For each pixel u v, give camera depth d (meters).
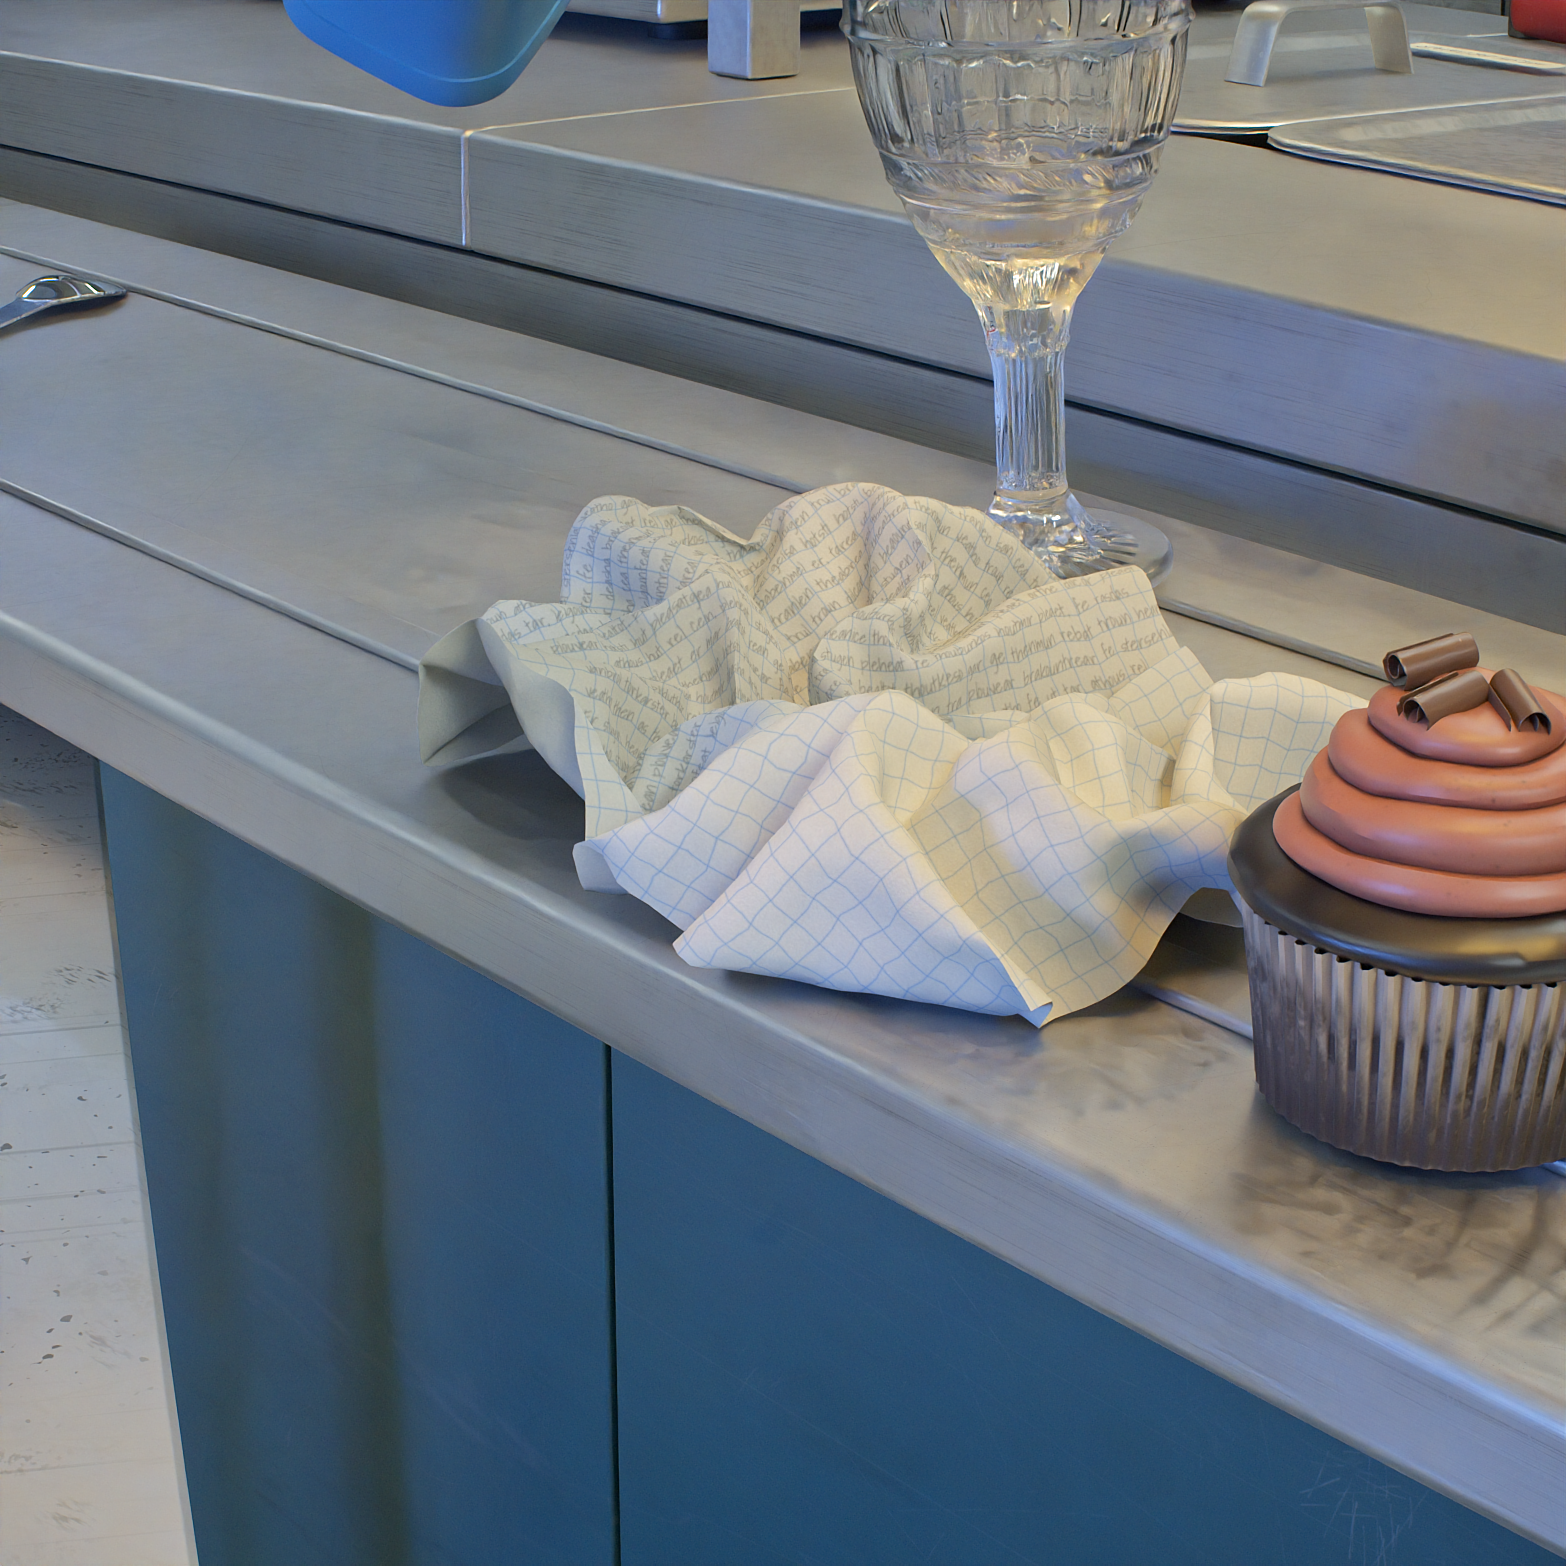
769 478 0.726
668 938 0.470
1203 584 0.654
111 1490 0.410
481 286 0.951
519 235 0.912
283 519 0.696
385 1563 1.236
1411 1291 0.368
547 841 0.508
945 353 0.779
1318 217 0.790
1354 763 0.392
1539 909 0.378
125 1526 0.402
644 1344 1.034
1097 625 0.548
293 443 0.765
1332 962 0.388
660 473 0.737
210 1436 1.343
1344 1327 0.367
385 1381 1.193
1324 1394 0.372
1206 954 0.466
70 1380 0.437
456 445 0.762
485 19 0.656
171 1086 1.281
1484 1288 0.369
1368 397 0.674
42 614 0.627
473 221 0.929
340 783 0.533
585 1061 1.019
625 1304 1.037
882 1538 0.952
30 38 1.198
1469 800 0.381
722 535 0.579
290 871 1.150
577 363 0.853
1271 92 1.024
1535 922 0.378
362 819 0.524
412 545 0.676
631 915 0.479
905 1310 0.914
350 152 0.975
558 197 0.892
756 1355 0.982
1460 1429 0.355
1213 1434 0.818
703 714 0.497
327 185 0.990
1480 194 0.838
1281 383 0.693
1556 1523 0.346
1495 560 0.669
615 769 0.512
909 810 0.452
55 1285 0.464
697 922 0.448
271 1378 1.276
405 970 1.099
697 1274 0.998
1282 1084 0.405
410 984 1.098
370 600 0.636
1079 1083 0.424
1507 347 0.641
